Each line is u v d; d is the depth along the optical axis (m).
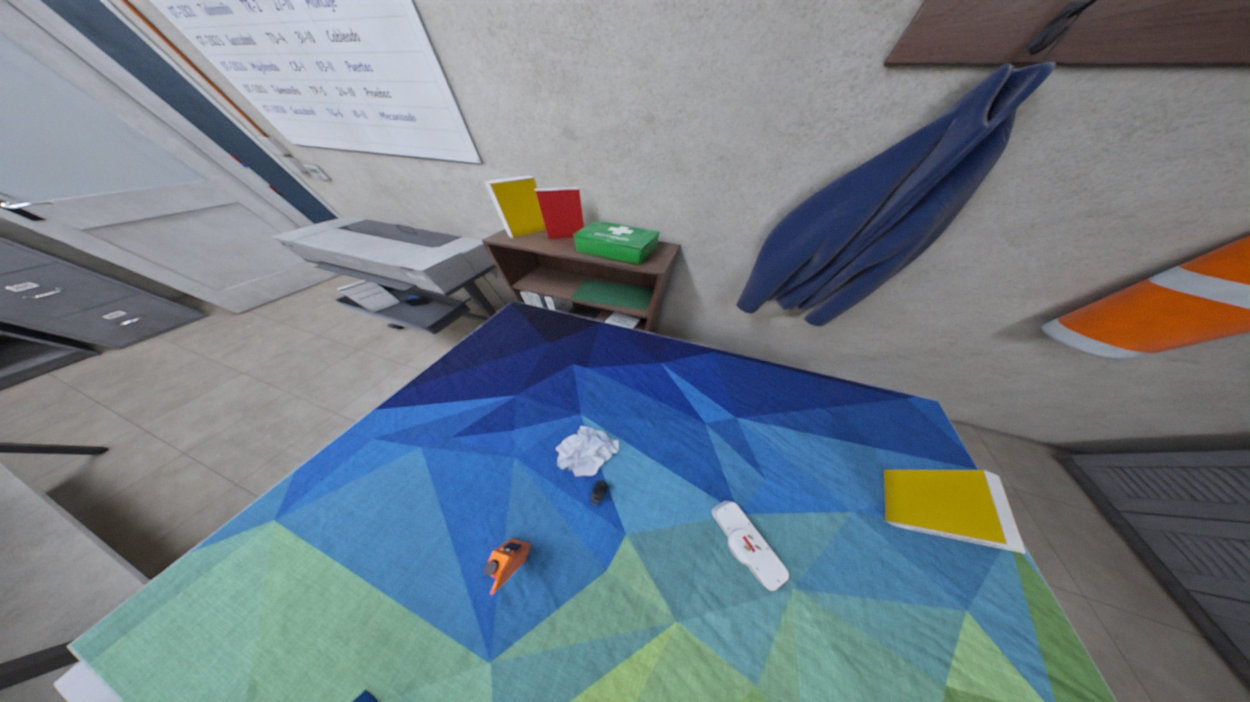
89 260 1.746
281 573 0.493
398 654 0.425
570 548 0.531
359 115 0.958
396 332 1.869
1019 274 0.728
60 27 1.177
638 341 0.996
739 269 1.021
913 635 0.455
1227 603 0.838
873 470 0.661
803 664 0.428
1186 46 0.389
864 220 0.625
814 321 0.942
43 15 1.143
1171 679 0.795
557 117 0.759
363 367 1.623
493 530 0.550
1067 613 0.896
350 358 1.675
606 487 0.595
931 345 1.042
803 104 0.577
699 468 0.654
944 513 0.495
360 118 0.968
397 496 0.592
